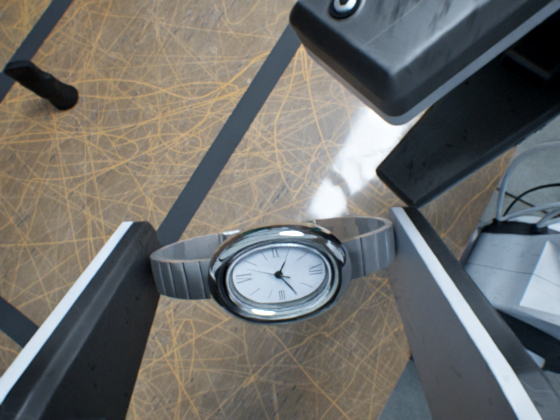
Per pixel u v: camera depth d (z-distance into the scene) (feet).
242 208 1.276
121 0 1.510
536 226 1.277
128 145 1.377
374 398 1.111
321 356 1.152
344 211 1.232
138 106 1.404
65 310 0.204
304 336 1.170
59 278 1.307
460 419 0.187
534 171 3.499
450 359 0.195
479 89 0.326
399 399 3.258
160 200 1.319
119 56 1.459
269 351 1.174
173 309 1.237
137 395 1.196
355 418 1.107
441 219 1.189
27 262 1.334
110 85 1.437
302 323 1.178
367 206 1.226
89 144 1.398
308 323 1.176
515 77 0.313
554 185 1.015
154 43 1.451
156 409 1.181
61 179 1.383
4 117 1.468
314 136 1.296
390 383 1.114
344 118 1.296
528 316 1.080
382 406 1.104
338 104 1.309
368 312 1.161
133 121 1.394
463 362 0.180
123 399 0.229
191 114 1.371
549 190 3.450
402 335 1.136
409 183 0.342
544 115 0.299
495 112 0.316
